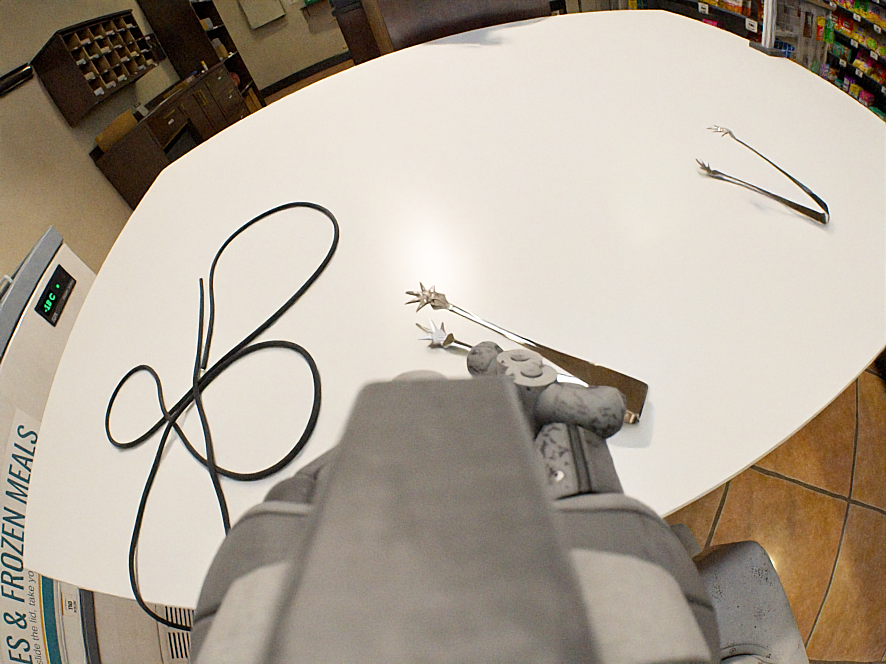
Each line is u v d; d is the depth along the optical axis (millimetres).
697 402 145
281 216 333
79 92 1011
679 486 127
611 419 76
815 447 603
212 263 316
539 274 212
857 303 133
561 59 428
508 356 122
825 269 154
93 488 201
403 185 304
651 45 430
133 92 1672
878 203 160
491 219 250
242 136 582
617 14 602
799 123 246
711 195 214
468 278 224
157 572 152
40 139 904
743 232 189
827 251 160
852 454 532
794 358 136
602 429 76
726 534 595
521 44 510
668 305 177
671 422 144
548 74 397
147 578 150
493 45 534
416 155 332
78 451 230
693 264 187
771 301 158
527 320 196
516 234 235
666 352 163
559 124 310
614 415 76
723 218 200
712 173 224
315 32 3694
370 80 553
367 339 216
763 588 165
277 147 466
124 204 1583
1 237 716
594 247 213
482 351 131
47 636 207
